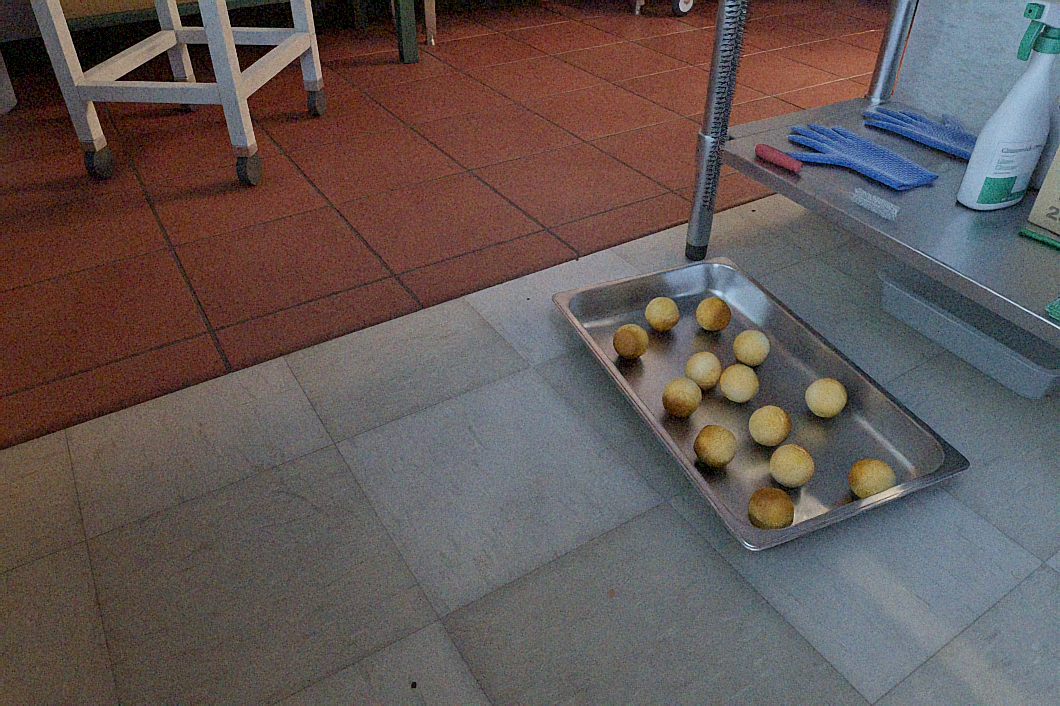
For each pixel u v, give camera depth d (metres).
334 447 0.977
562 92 2.038
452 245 1.374
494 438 0.992
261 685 0.719
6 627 0.763
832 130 1.216
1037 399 1.055
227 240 1.389
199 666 0.734
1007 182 0.989
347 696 0.712
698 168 1.247
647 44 2.410
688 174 1.622
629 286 1.197
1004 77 1.268
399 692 0.715
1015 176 0.988
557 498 0.910
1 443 0.968
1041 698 0.706
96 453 0.965
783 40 2.466
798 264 1.345
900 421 0.952
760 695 0.713
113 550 0.844
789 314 1.119
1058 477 0.935
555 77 2.139
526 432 1.001
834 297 1.261
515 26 2.579
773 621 0.777
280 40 1.783
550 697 0.712
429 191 1.551
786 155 1.112
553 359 1.125
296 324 1.178
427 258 1.338
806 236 1.427
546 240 1.389
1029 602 0.791
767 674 0.730
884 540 0.859
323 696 0.711
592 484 0.928
